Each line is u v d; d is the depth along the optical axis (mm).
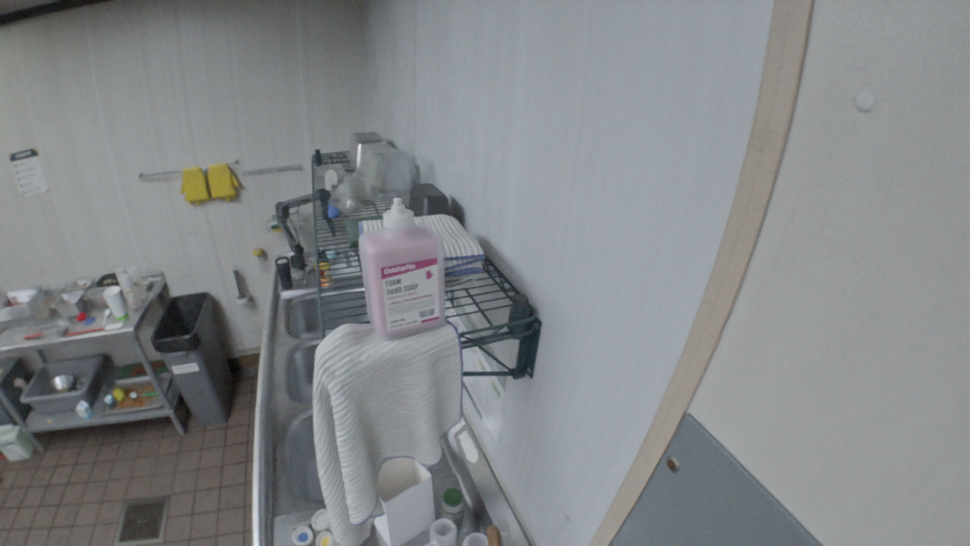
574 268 554
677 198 364
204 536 1630
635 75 383
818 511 236
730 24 266
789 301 264
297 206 2412
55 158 1675
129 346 2339
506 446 898
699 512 356
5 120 1450
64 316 1735
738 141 288
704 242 340
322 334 590
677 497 388
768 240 277
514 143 664
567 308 585
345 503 664
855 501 207
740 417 316
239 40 1851
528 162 631
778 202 263
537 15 528
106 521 1555
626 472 485
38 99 1501
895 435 184
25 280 1844
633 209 426
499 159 728
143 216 2046
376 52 1820
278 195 2335
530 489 796
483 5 682
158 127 1876
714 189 321
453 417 699
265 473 1108
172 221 2135
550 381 662
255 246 2419
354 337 553
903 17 147
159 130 1885
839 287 224
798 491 256
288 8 1870
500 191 745
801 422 257
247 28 1837
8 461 1662
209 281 2393
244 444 2195
